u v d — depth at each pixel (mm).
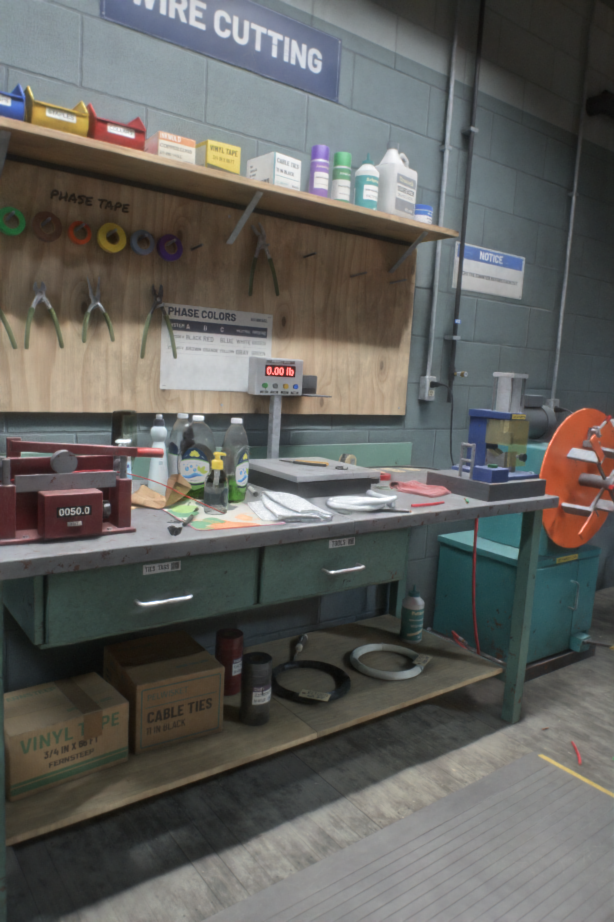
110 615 1441
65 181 1939
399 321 2796
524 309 3308
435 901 1592
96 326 2054
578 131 3360
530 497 2308
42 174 1899
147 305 2140
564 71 3228
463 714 2518
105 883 1603
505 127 3038
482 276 3086
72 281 1992
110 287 2062
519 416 2311
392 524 1882
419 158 2758
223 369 2336
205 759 1795
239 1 2191
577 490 2823
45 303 1928
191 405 2284
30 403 1972
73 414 2072
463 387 3124
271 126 2332
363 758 2193
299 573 1736
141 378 2164
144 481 2180
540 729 2440
